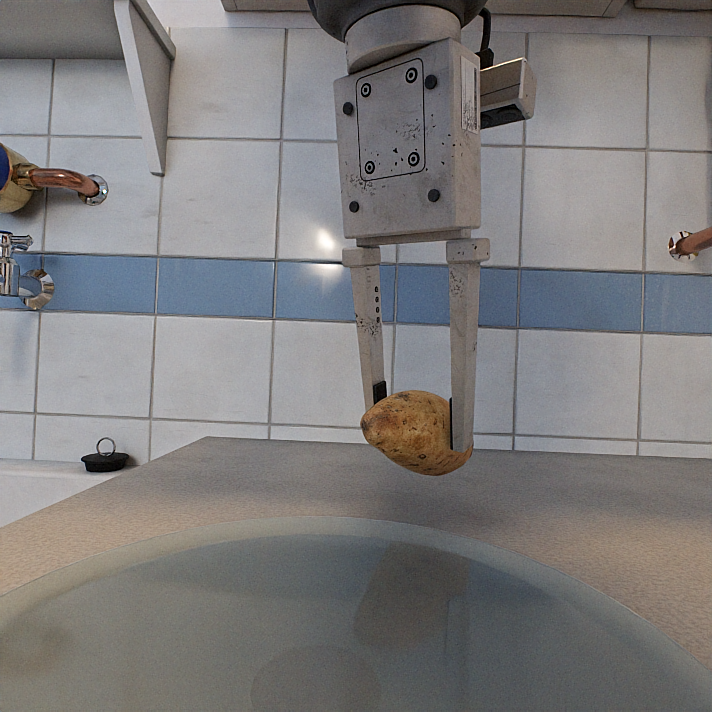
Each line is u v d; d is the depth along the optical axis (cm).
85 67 57.6
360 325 28.2
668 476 44.0
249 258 56.7
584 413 55.0
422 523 28.4
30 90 57.7
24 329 57.4
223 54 57.0
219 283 56.6
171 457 43.9
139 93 51.5
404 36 20.5
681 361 54.7
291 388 56.1
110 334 57.0
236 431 56.3
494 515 30.5
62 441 57.0
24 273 57.4
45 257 57.4
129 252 57.1
